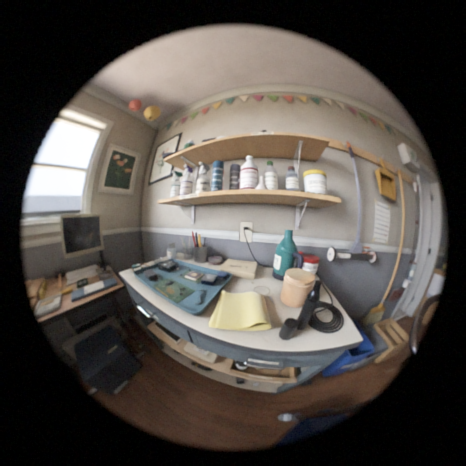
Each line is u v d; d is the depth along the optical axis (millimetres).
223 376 347
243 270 487
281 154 475
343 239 459
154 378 236
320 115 333
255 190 392
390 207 261
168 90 306
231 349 199
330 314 200
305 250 547
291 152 433
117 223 697
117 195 644
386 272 308
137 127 530
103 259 517
